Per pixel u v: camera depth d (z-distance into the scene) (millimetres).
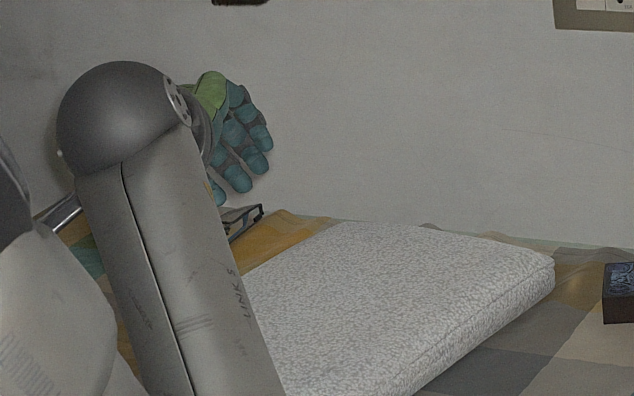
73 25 1572
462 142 1395
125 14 1533
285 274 1290
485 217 1412
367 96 1427
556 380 1159
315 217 1498
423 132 1411
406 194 1446
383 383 1125
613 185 1334
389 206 1460
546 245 1370
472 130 1385
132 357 1288
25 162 1678
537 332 1228
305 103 1465
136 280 851
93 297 571
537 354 1199
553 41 1313
